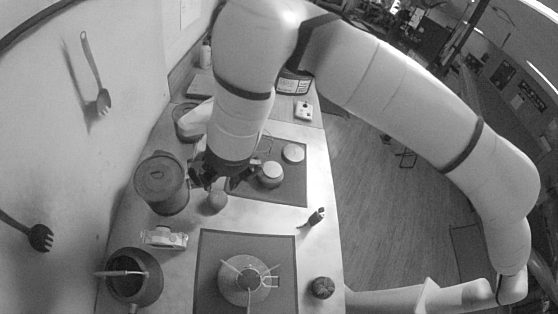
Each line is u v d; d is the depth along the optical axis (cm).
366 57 12.6
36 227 11.4
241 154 26.1
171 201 37.2
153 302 27.9
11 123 8.7
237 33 12.5
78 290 18.8
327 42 15.6
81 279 20.7
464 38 112.5
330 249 47.0
